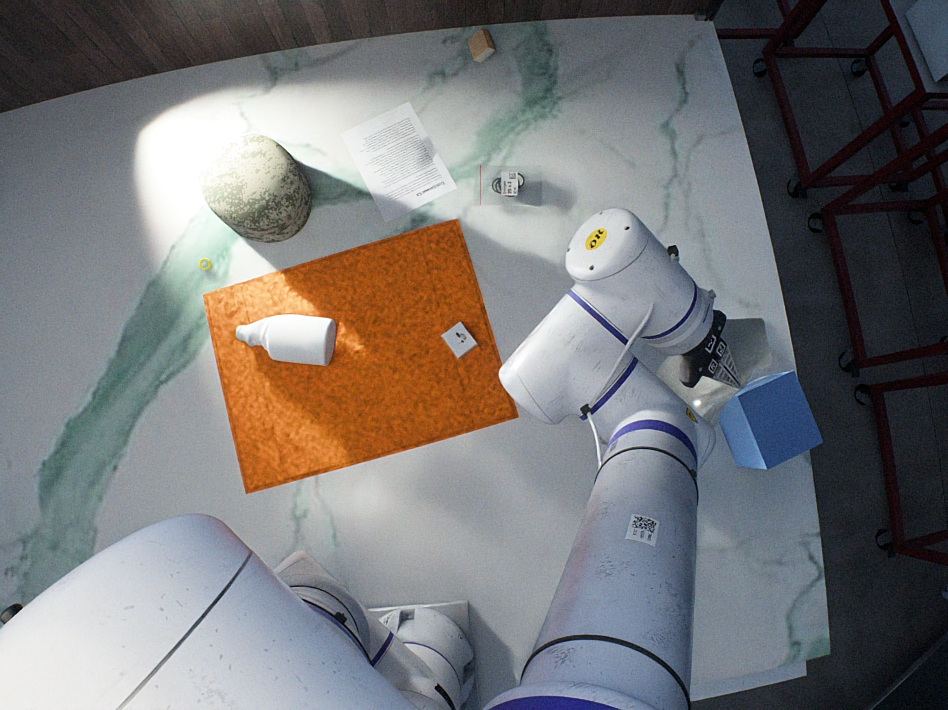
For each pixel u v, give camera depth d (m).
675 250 0.623
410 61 1.076
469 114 1.056
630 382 0.628
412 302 0.994
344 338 0.985
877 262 1.921
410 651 0.721
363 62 1.077
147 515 0.940
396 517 0.940
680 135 1.047
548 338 0.646
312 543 0.933
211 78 1.077
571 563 0.387
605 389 0.628
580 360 0.632
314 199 1.031
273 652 0.157
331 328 0.956
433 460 0.954
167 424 0.966
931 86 1.222
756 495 0.940
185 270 1.011
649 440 0.532
